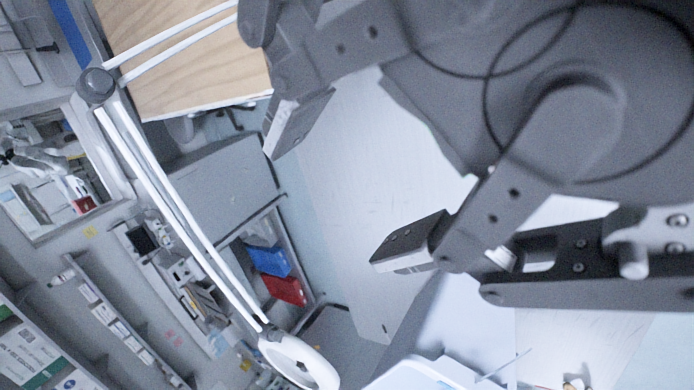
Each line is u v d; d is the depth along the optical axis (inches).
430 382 26.68
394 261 4.17
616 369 23.87
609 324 22.02
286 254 97.68
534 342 27.66
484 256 3.21
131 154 9.76
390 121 23.60
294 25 2.98
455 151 2.43
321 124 27.33
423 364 16.79
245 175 77.00
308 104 3.54
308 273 111.93
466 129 2.18
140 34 35.90
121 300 69.71
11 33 46.05
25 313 45.72
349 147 27.12
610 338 22.62
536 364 29.15
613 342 22.65
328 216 33.69
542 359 28.30
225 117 89.03
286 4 2.93
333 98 25.13
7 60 47.00
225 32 28.19
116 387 64.38
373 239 31.92
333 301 113.97
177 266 70.95
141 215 73.69
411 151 24.09
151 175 10.53
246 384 108.91
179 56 33.99
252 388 108.76
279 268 102.87
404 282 33.07
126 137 9.59
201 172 65.22
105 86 8.23
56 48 51.87
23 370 44.20
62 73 54.89
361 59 2.09
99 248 65.06
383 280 34.79
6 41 45.57
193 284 73.29
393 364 19.19
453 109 2.14
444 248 3.23
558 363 27.39
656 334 52.55
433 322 20.54
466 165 2.44
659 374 56.62
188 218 12.06
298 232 100.62
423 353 18.28
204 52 31.33
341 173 29.30
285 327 129.72
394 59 2.17
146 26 34.30
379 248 4.93
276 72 3.05
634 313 20.30
